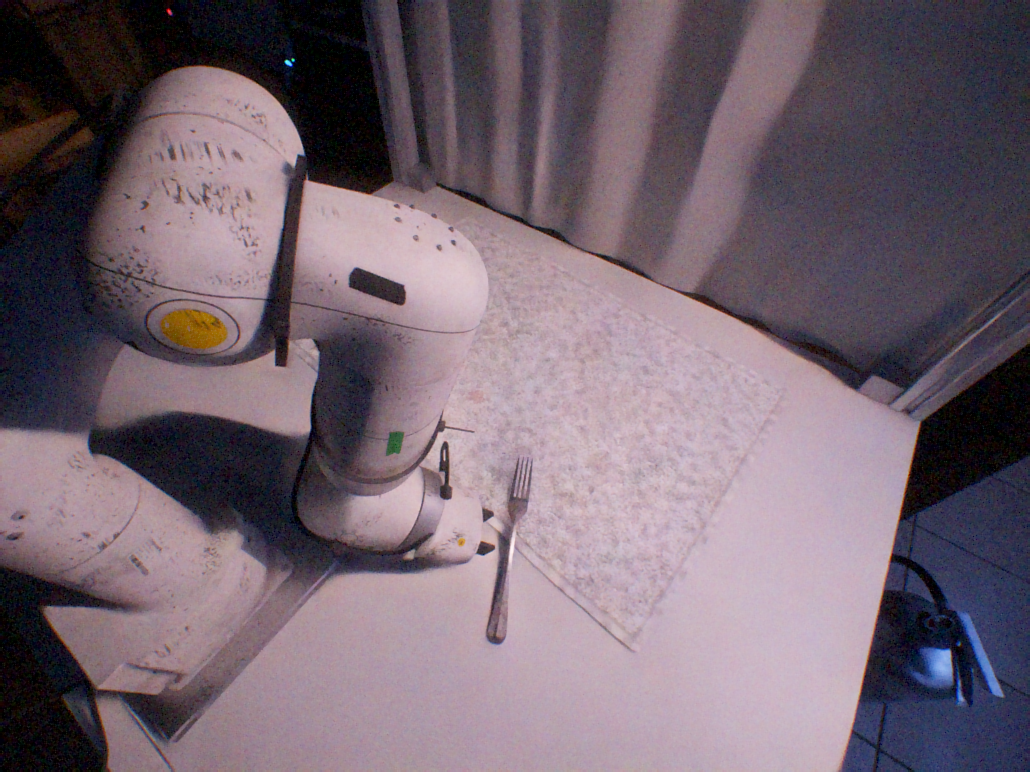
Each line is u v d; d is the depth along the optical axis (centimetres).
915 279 53.9
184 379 61.2
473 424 57.3
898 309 56.9
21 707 106.4
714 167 58.3
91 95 123.5
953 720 108.0
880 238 53.2
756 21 46.9
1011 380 65.4
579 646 43.5
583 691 41.4
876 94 45.6
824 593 46.6
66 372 28.0
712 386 61.5
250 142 19.8
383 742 39.0
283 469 53.7
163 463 53.9
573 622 44.7
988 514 138.3
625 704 40.8
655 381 61.8
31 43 168.6
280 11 271.7
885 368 59.7
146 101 20.2
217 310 16.9
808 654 43.4
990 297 50.7
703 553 48.8
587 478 53.3
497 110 71.7
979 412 70.7
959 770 102.6
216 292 16.5
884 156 48.1
